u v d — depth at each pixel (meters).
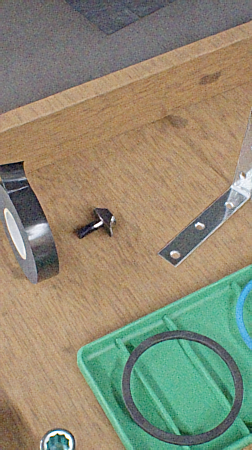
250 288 0.510
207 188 0.587
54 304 0.511
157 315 0.493
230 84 0.658
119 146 0.613
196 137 0.624
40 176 0.587
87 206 0.569
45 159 0.587
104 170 0.595
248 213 0.572
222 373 0.478
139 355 0.472
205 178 0.594
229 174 0.598
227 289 0.519
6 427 0.452
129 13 0.732
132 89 0.585
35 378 0.474
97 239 0.549
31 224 0.464
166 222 0.563
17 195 0.470
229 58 0.629
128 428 0.451
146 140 0.619
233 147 0.618
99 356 0.482
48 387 0.470
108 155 0.606
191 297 0.502
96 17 0.726
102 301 0.514
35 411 0.459
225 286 0.518
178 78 0.609
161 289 0.523
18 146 0.557
